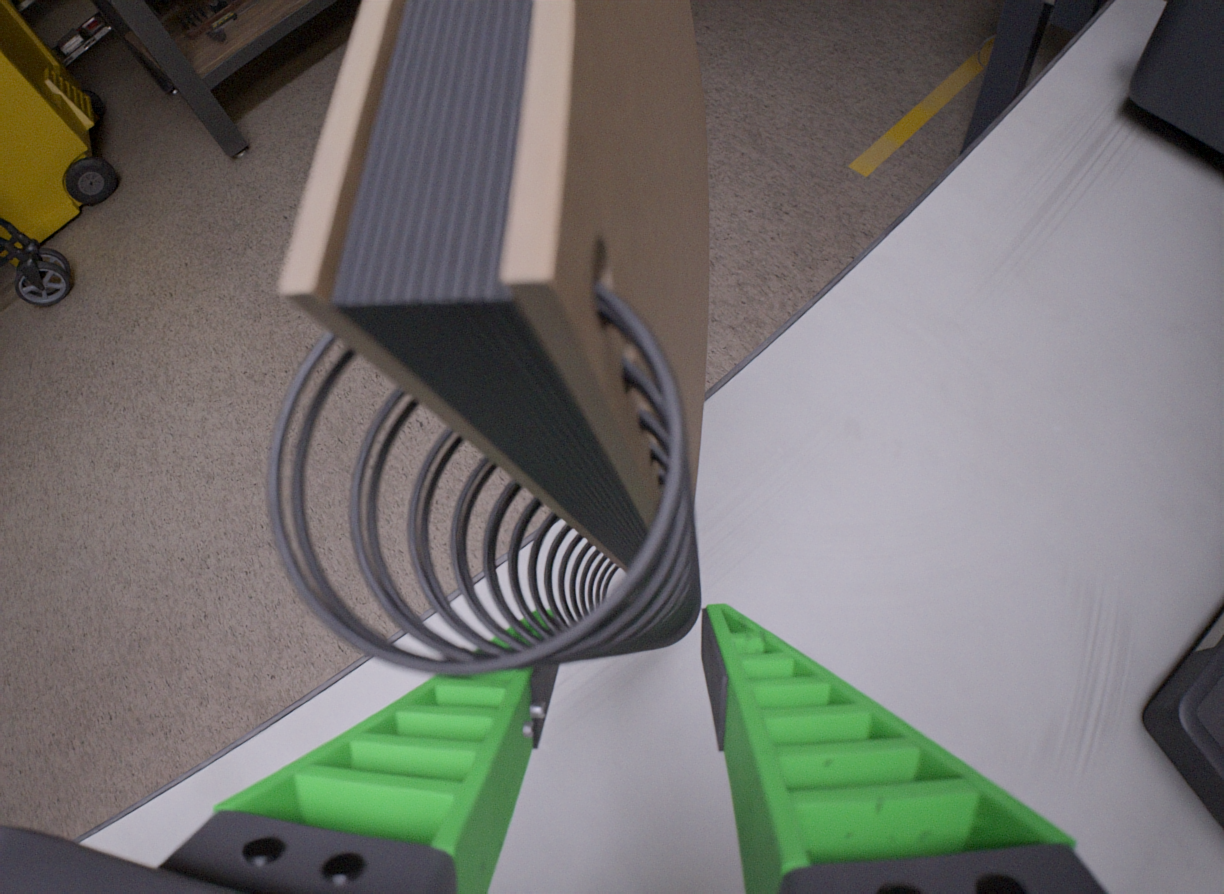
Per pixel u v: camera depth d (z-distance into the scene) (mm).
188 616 1371
